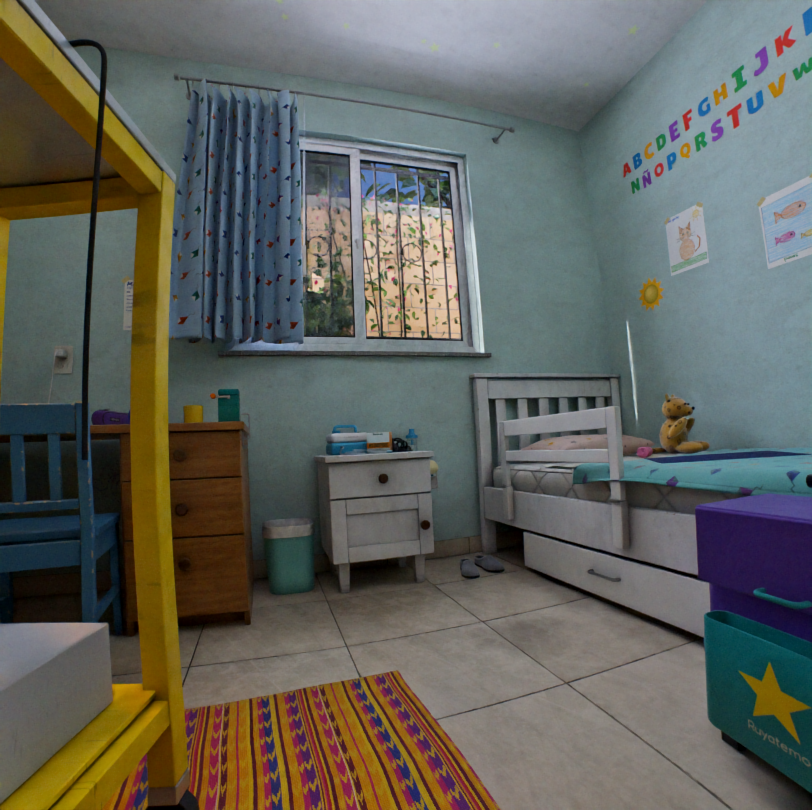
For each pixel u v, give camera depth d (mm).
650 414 2174
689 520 1009
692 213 1873
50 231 1682
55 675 416
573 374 2272
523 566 1800
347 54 1964
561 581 1563
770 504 646
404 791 608
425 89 2217
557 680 895
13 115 464
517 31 1868
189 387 1798
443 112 2295
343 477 1584
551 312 2360
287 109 1864
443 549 2051
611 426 1234
